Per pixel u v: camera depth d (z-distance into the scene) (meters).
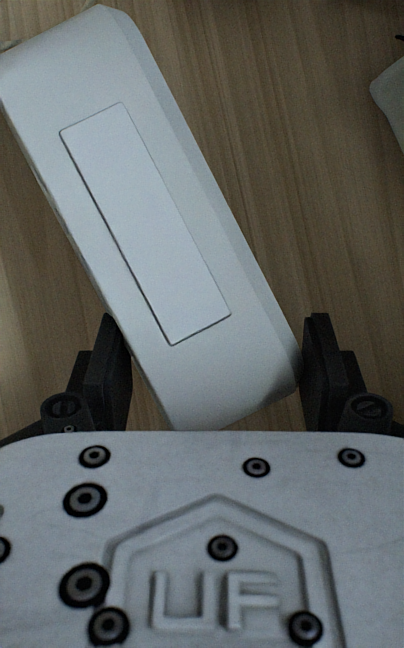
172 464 0.122
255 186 0.259
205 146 0.256
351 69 0.266
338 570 0.101
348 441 0.127
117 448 0.126
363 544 0.105
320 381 0.167
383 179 0.269
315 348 0.180
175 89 0.254
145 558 0.104
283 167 0.261
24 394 0.243
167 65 0.253
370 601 0.096
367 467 0.121
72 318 0.246
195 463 0.122
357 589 0.098
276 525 0.110
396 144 0.270
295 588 0.099
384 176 0.269
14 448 0.127
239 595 0.097
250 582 0.099
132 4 0.251
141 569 0.102
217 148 0.256
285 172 0.261
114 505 0.113
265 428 0.259
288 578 0.100
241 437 0.128
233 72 0.258
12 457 0.125
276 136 0.261
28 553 0.105
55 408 0.161
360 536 0.107
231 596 0.096
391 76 0.236
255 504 0.112
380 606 0.096
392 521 0.110
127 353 0.199
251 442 0.127
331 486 0.116
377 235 0.268
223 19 0.257
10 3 0.243
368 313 0.267
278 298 0.261
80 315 0.247
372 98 0.268
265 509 0.111
